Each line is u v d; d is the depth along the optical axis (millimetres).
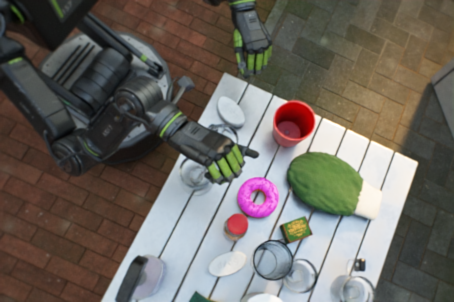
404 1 2129
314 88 1925
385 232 1037
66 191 1646
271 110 1077
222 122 1049
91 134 787
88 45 1549
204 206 988
